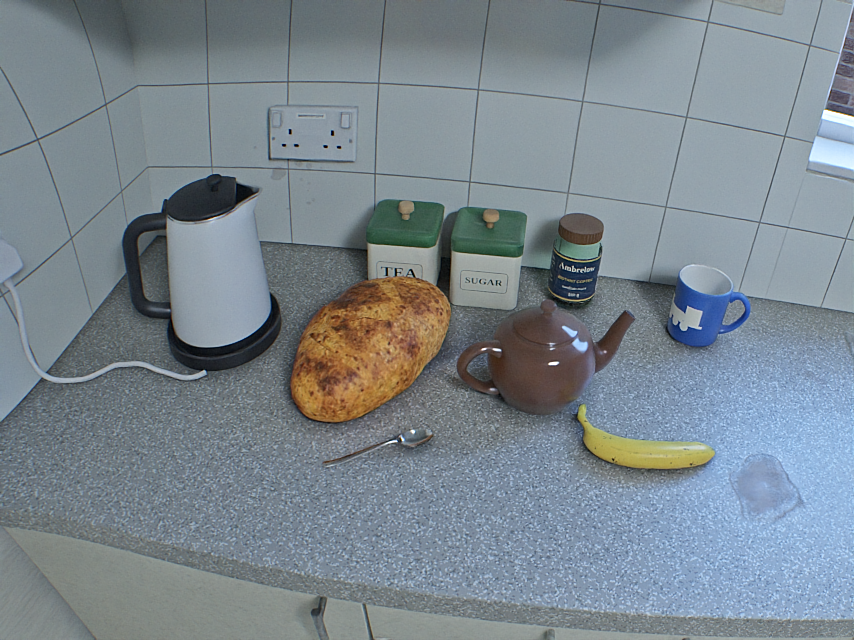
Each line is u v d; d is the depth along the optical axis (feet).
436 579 2.323
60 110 2.404
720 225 3.709
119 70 2.731
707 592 2.484
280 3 2.772
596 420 3.046
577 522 2.624
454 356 3.190
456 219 3.373
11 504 2.047
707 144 3.416
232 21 2.787
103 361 2.700
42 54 2.283
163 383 2.696
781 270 3.894
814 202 3.629
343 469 2.590
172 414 2.582
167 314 2.768
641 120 3.327
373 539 2.387
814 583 2.585
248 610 2.631
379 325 2.829
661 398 3.225
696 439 3.066
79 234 2.683
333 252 3.648
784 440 3.157
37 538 2.364
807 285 3.960
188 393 2.690
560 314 2.899
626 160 3.461
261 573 2.221
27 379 2.432
